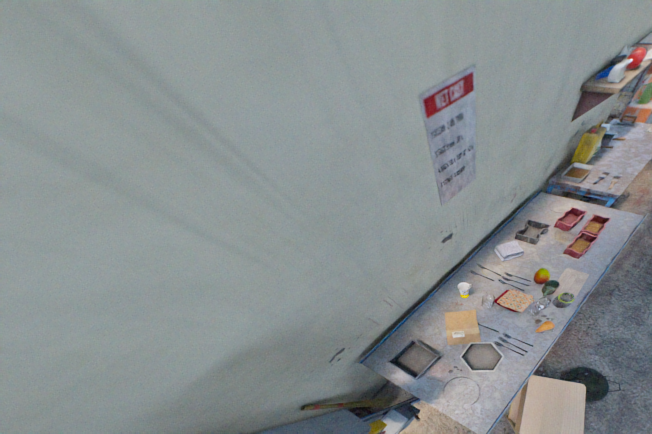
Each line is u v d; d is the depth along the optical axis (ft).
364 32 1.244
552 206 5.031
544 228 4.456
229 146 1.127
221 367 1.886
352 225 1.992
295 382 2.829
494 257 4.477
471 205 3.422
